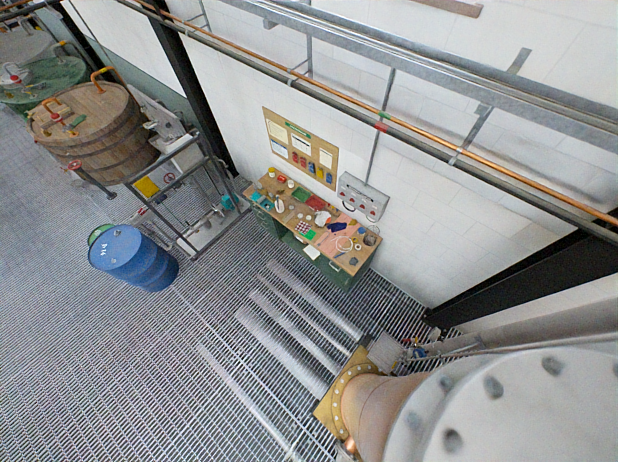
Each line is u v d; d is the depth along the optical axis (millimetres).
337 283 3228
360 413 1395
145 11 2350
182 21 2074
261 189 3065
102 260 2769
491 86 989
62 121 3520
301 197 3057
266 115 2600
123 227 2971
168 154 2498
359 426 1334
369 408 1249
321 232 2819
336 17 1256
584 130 831
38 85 4348
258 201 2971
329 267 2982
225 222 3929
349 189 2376
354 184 2313
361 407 1430
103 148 3888
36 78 4552
